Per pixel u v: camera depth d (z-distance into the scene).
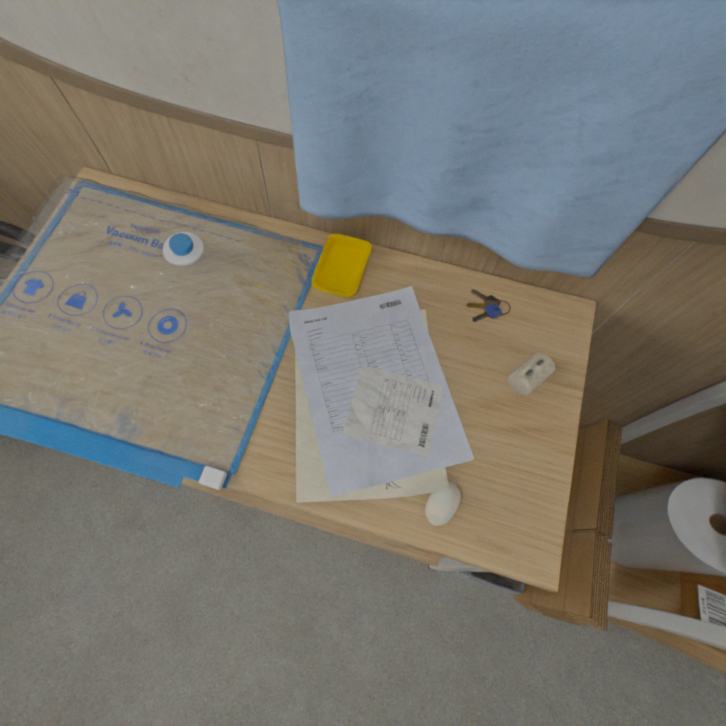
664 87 0.406
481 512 0.666
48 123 0.819
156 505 1.400
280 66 0.589
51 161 0.909
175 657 1.263
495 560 0.644
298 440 0.699
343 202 0.609
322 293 0.792
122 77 0.684
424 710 1.229
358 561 1.351
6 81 0.775
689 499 0.985
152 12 0.590
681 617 0.835
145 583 1.325
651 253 0.678
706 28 0.378
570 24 0.386
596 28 0.385
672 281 0.715
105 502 1.402
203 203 0.855
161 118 0.722
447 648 1.277
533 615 1.309
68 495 1.408
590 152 0.457
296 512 1.262
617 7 0.377
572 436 0.708
